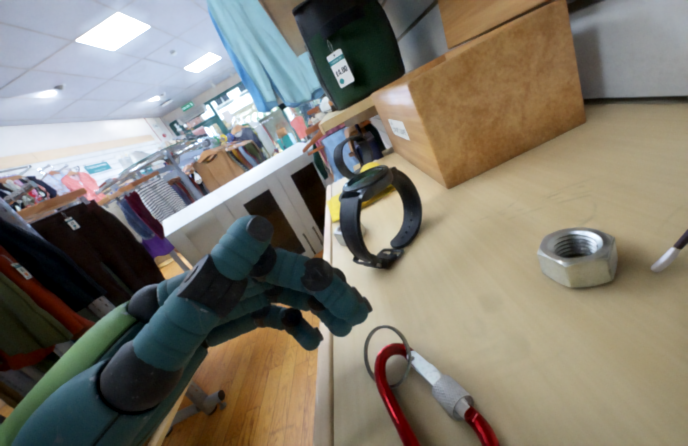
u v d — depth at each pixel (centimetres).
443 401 11.6
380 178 21.1
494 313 15.0
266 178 192.3
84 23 286.5
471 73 26.0
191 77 590.2
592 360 11.2
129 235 146.0
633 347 10.9
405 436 11.2
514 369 12.2
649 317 11.5
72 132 482.8
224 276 9.7
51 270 85.2
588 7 27.1
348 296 11.9
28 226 98.6
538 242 17.8
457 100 26.8
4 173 362.7
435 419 12.0
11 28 246.6
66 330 79.7
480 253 19.4
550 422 10.2
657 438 8.7
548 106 27.5
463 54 25.5
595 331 12.0
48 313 77.6
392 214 31.5
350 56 56.8
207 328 9.6
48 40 282.5
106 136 547.3
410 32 71.6
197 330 9.4
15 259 79.7
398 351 14.9
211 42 482.0
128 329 10.4
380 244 27.0
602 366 10.9
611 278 13.2
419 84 26.1
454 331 15.2
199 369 170.3
